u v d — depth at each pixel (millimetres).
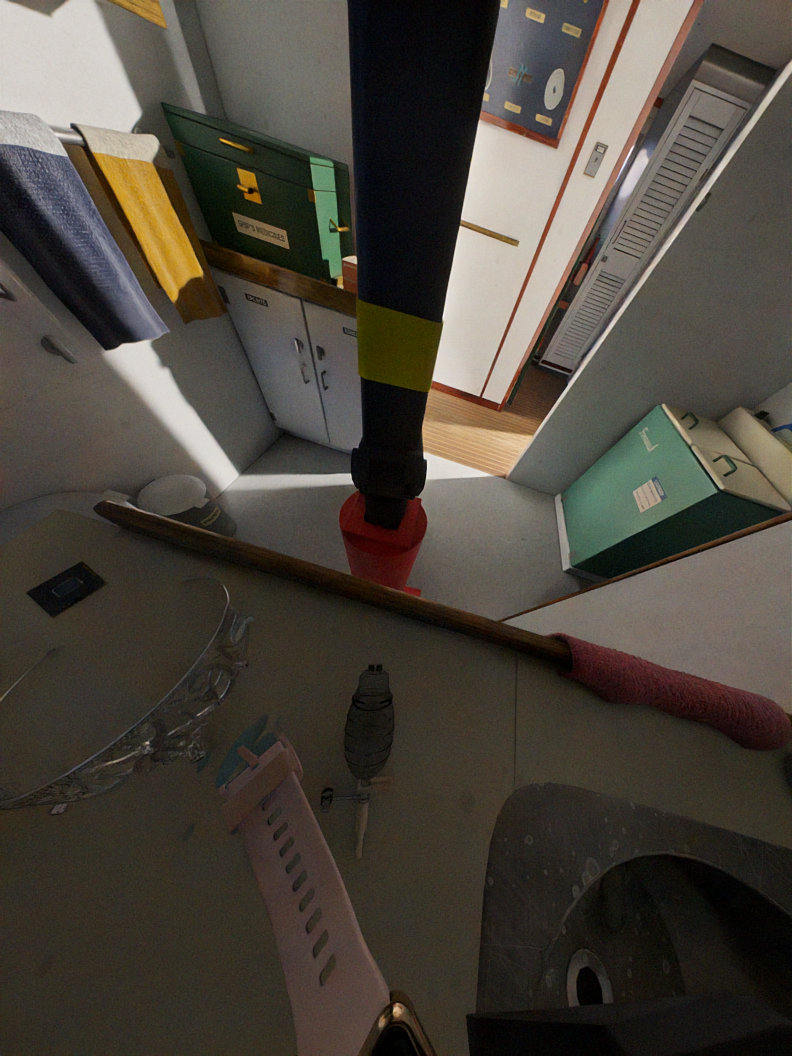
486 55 76
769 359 918
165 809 144
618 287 2326
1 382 467
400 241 106
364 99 80
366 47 74
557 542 1510
